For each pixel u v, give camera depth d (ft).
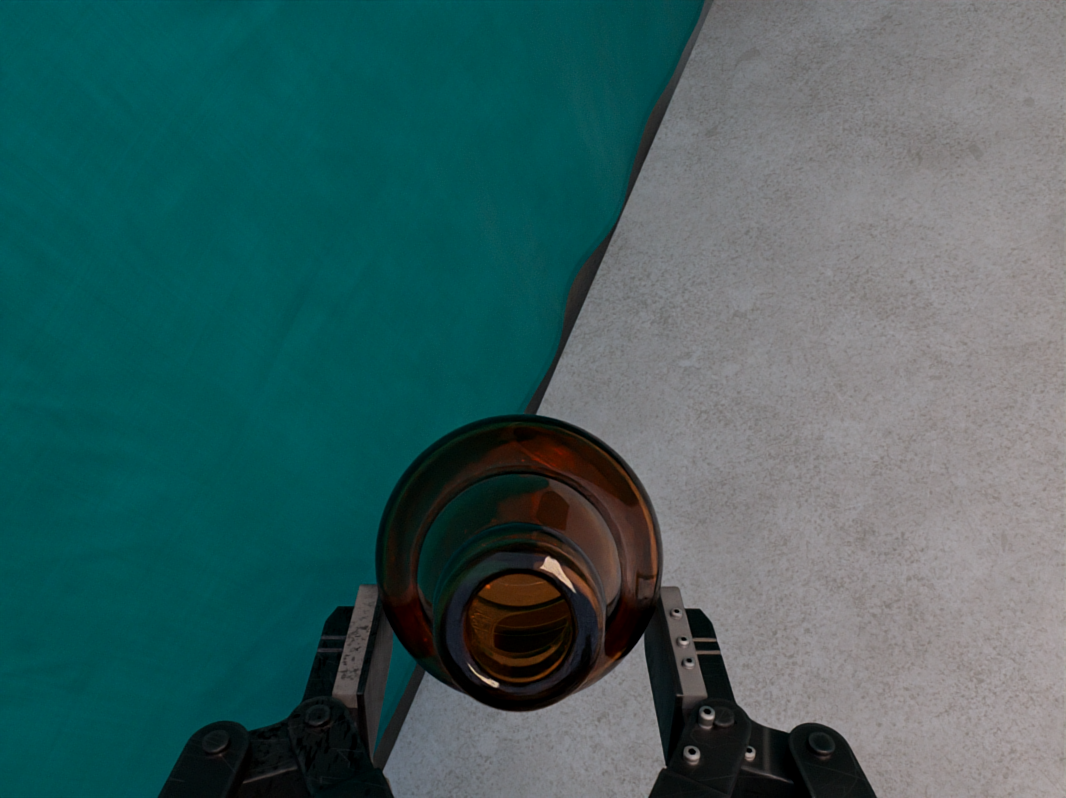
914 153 2.330
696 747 0.524
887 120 2.421
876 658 1.777
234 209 1.519
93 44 1.260
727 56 2.820
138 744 1.544
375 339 1.886
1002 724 1.631
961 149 2.273
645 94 2.787
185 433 1.479
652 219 2.618
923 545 1.843
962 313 2.055
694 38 3.787
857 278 2.221
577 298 3.258
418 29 1.853
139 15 1.306
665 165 2.703
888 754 1.686
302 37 1.562
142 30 1.315
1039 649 1.663
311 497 1.761
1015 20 2.399
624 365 2.402
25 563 1.300
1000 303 2.027
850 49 2.607
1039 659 1.655
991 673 1.678
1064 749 1.572
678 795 0.475
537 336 2.424
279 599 1.764
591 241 2.625
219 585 1.624
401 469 2.004
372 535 1.946
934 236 2.185
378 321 1.886
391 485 1.976
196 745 0.518
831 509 1.964
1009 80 2.313
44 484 1.299
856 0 2.694
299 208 1.641
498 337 2.272
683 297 2.428
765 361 2.219
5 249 1.186
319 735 0.526
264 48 1.495
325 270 1.727
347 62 1.671
